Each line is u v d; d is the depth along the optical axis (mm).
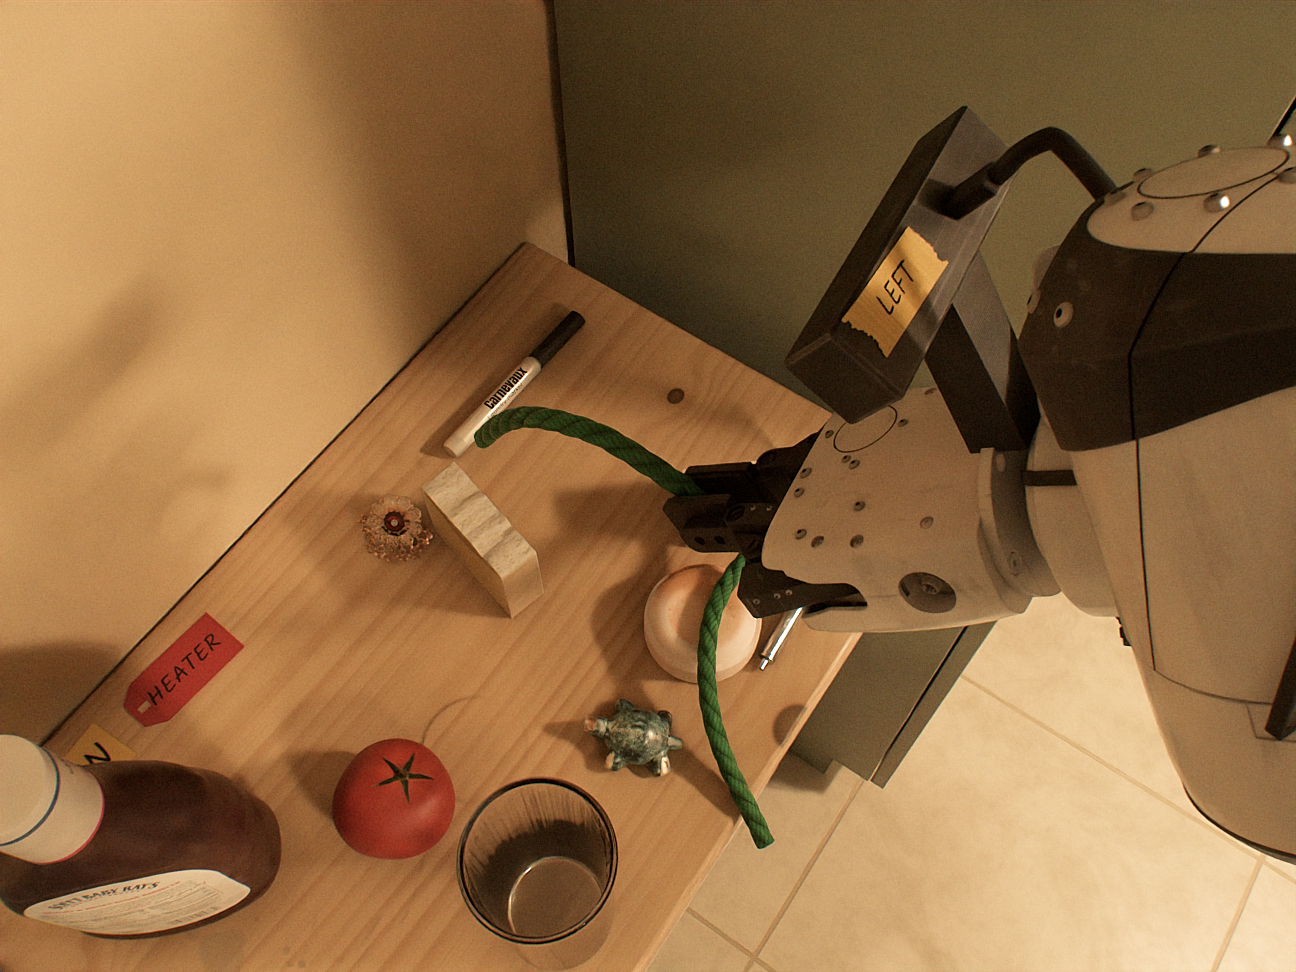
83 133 521
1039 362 287
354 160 691
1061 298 284
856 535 459
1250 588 269
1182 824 1565
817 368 368
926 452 468
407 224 771
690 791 706
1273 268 244
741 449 822
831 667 745
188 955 662
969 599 440
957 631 1068
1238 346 245
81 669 720
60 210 532
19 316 543
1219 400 253
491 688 737
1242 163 276
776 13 658
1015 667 1671
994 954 1486
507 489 806
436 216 795
